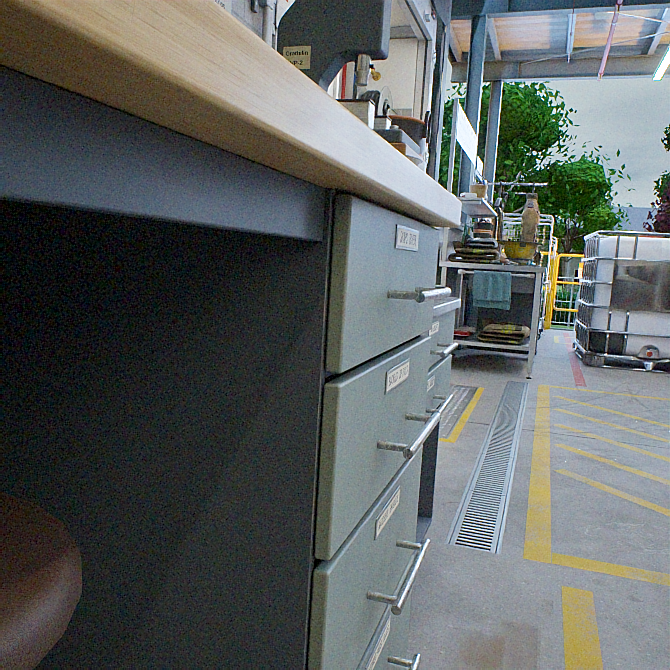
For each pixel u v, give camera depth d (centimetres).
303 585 58.5
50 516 43.8
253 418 58.5
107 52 20.2
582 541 194.8
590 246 621.2
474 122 690.6
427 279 91.7
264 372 57.7
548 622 148.5
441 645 137.0
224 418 59.4
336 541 59.4
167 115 28.9
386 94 427.5
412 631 141.5
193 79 24.4
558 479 252.1
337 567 60.5
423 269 88.0
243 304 57.7
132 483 63.3
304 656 59.2
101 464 64.3
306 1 86.5
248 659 61.1
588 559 182.6
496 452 284.8
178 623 63.2
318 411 56.5
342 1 85.0
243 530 59.9
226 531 60.5
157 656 64.4
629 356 558.5
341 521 60.4
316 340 55.9
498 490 236.2
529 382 469.2
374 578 76.6
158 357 61.0
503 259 582.9
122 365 62.4
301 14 86.9
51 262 63.9
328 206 54.4
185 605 62.7
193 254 58.8
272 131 31.7
